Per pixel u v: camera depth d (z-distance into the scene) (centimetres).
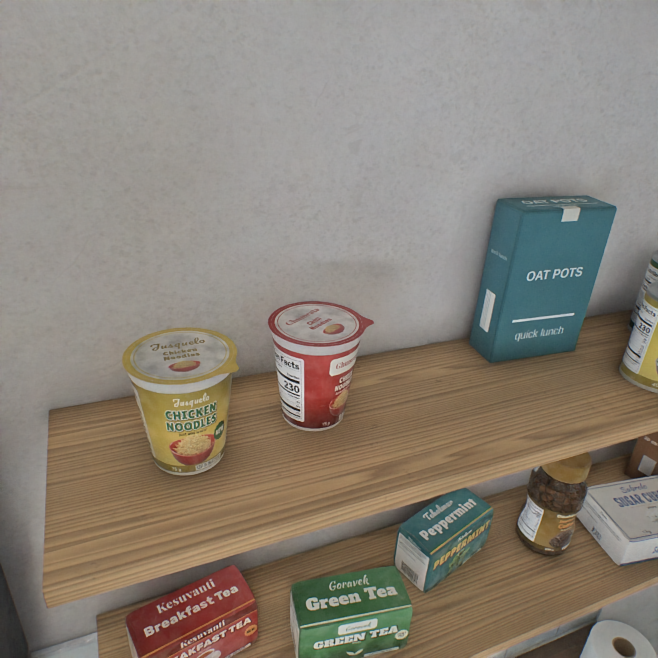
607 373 68.2
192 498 46.5
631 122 68.7
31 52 42.2
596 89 64.3
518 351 69.3
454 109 58.4
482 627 72.6
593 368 69.1
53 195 47.3
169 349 46.8
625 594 79.5
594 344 74.7
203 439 46.9
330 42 50.4
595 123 66.5
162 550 41.7
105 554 41.1
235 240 55.5
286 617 72.2
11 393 53.7
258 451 52.1
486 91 58.9
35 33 41.8
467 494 82.7
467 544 78.9
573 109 64.3
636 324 65.6
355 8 49.9
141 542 42.3
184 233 53.2
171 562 41.8
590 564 82.4
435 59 55.1
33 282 49.9
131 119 47.0
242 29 47.1
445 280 68.6
